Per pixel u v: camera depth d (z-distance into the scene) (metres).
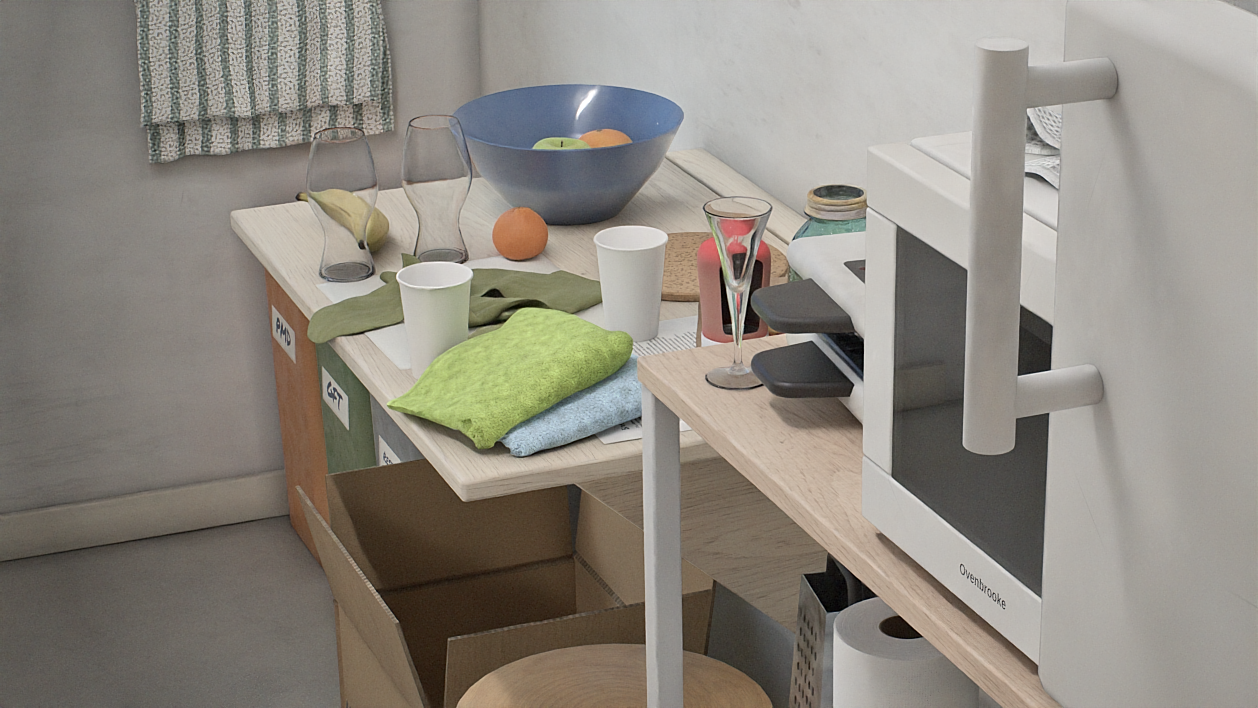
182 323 3.947
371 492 3.233
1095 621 1.248
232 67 3.794
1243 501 1.124
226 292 3.963
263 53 3.812
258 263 3.971
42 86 3.749
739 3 3.155
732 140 3.227
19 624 3.741
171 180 3.874
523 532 3.322
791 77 3.056
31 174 3.781
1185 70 1.118
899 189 1.871
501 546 3.312
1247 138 1.085
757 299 2.189
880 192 1.898
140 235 3.879
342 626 3.232
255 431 4.049
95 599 3.821
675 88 3.362
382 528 3.245
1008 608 1.813
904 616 1.924
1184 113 1.123
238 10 3.767
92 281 3.868
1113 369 1.203
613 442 2.482
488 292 2.815
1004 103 1.143
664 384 2.273
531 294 2.821
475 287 2.838
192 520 4.032
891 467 1.945
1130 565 1.213
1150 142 1.150
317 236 2.994
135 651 3.680
